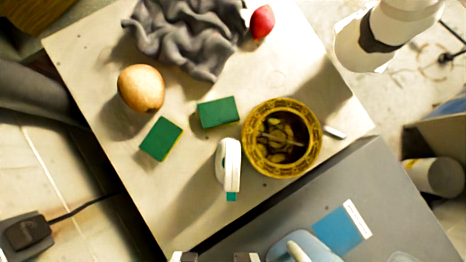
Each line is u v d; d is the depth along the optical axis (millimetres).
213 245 625
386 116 1711
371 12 558
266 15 615
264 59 681
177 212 625
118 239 703
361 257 638
